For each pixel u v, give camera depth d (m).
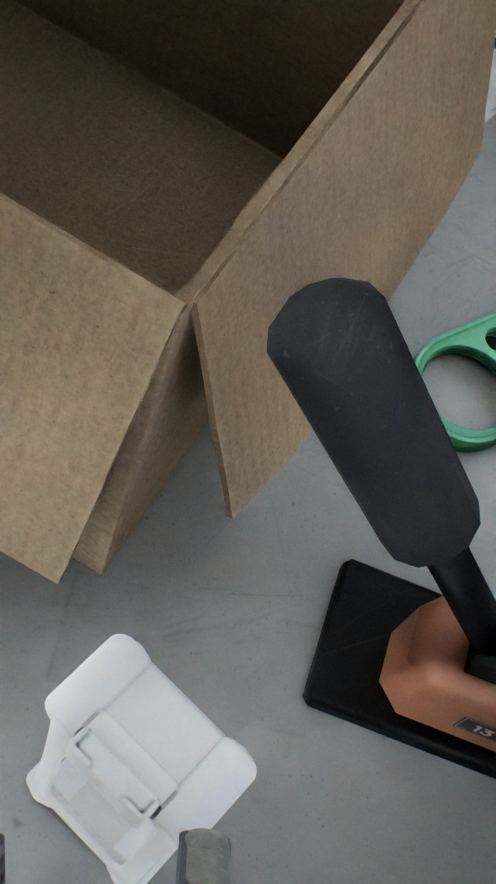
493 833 0.447
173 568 0.471
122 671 0.316
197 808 0.302
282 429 0.393
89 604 0.455
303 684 0.459
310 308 0.283
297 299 0.288
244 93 0.569
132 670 0.318
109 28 0.583
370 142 0.376
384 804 0.443
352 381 0.277
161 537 0.476
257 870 0.420
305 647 0.467
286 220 0.331
